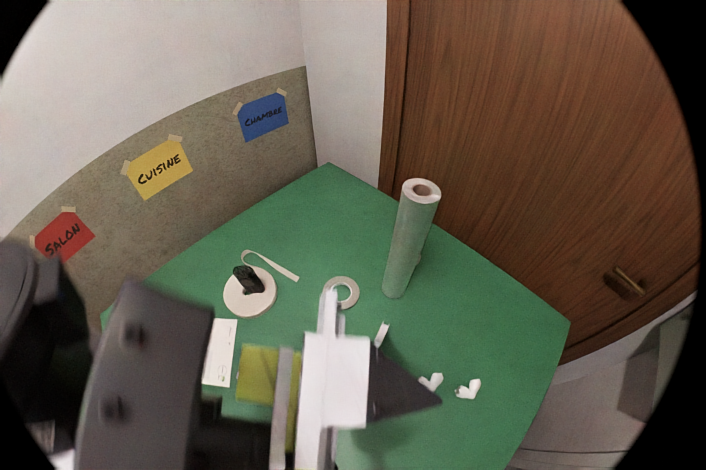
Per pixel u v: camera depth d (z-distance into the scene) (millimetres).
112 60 376
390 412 97
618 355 378
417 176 753
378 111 726
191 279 597
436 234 658
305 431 79
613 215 314
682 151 126
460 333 468
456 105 510
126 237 679
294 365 99
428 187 331
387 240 654
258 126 856
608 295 377
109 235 622
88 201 517
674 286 193
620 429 209
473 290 533
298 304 544
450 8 356
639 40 111
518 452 524
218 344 477
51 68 252
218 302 551
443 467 288
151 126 571
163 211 752
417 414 368
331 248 647
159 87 524
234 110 748
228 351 467
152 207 711
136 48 406
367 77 669
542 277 551
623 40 138
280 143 977
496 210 586
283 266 616
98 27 291
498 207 576
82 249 554
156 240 783
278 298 556
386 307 527
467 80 447
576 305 478
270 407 391
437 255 611
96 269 624
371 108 740
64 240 488
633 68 151
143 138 572
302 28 707
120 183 581
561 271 489
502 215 578
